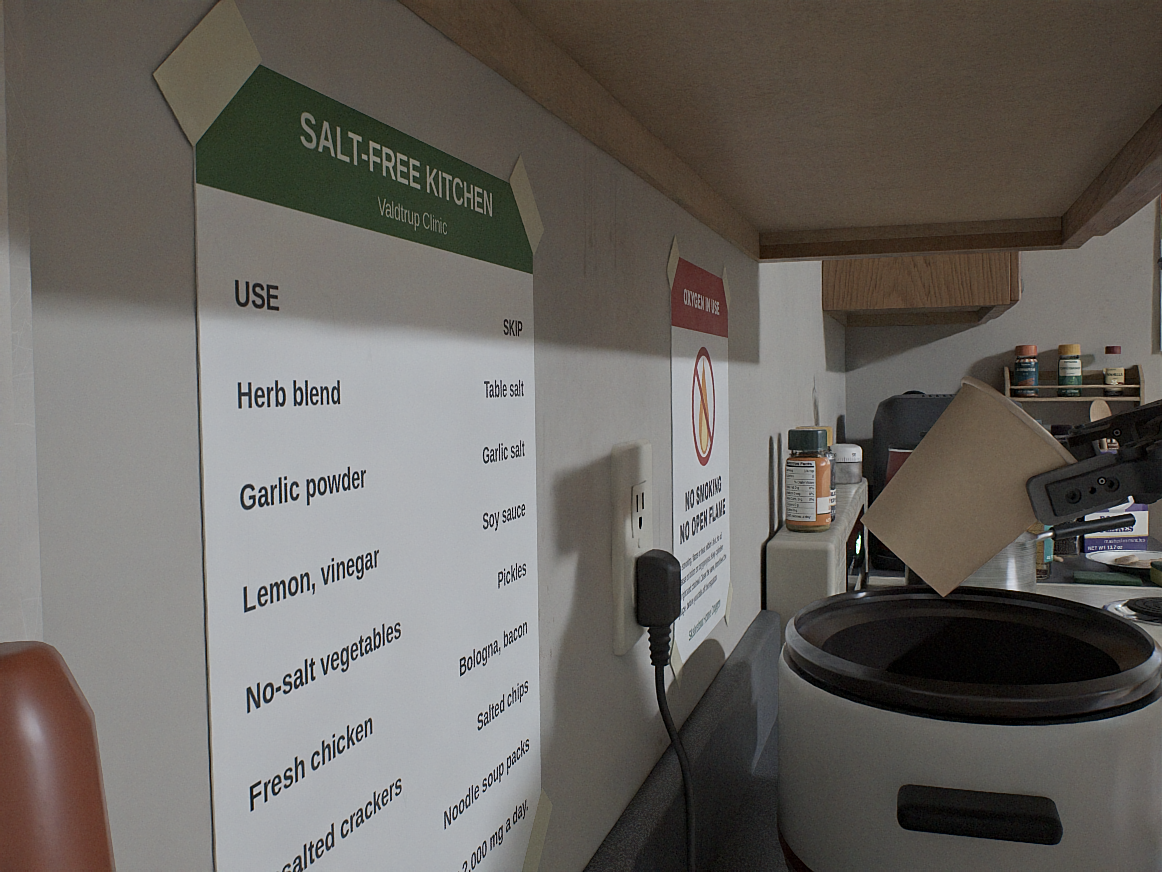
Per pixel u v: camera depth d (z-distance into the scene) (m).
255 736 0.253
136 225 0.216
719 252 0.857
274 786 0.261
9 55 0.162
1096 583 1.675
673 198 0.680
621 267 0.572
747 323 0.998
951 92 0.529
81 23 0.201
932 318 2.270
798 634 0.672
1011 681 0.778
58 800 0.137
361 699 0.302
